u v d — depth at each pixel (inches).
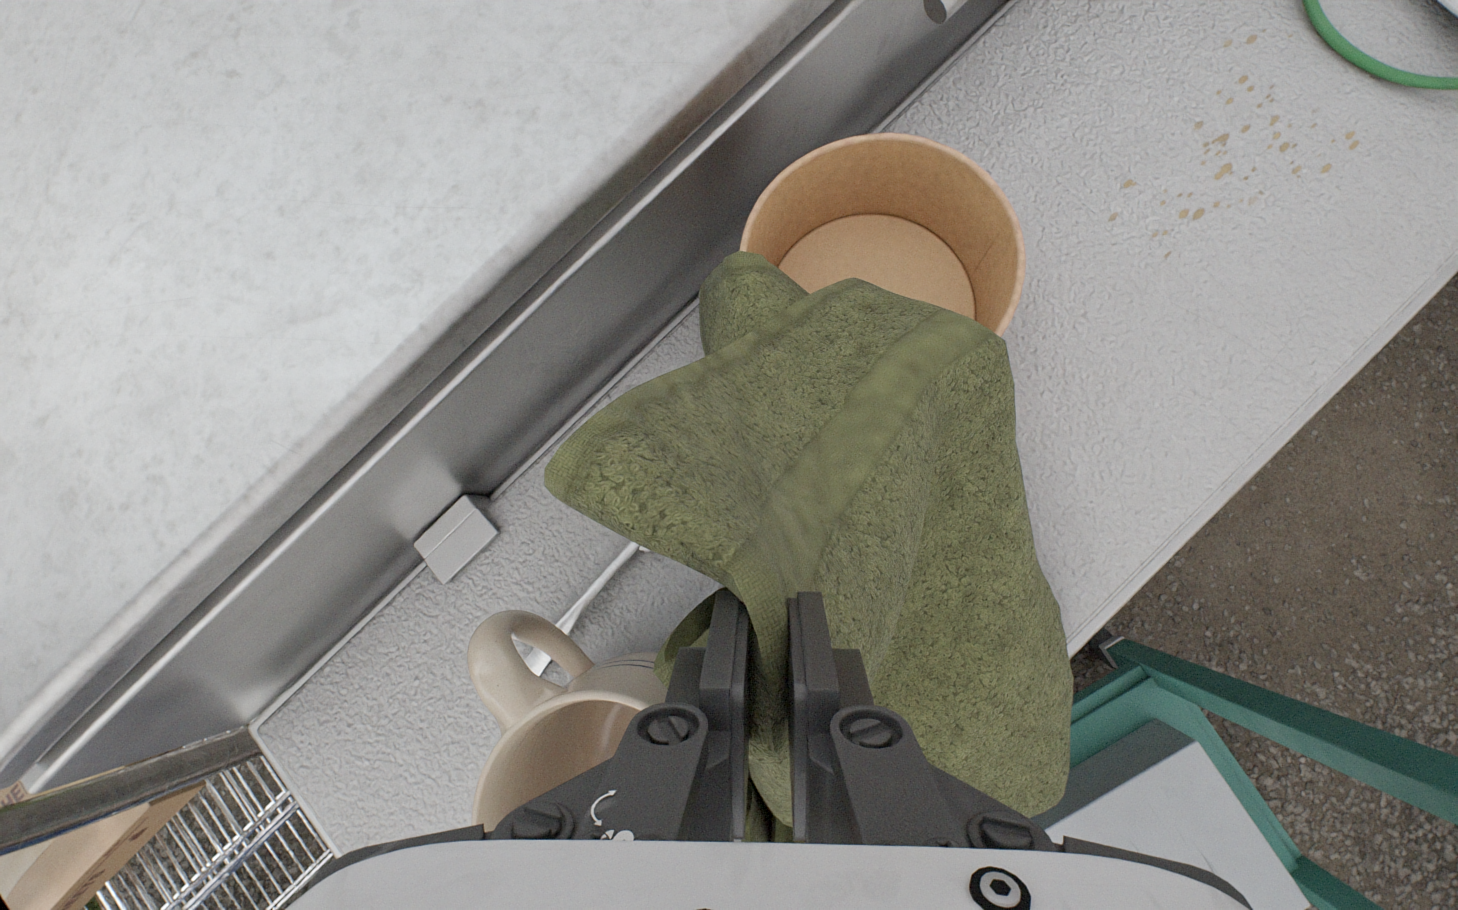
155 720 11.42
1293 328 12.42
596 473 5.61
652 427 6.38
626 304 12.71
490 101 9.80
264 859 48.36
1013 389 10.19
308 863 47.95
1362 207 12.61
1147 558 12.10
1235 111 13.17
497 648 9.40
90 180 10.42
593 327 12.43
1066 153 13.43
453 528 13.48
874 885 2.43
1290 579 43.57
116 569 9.33
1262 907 30.24
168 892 25.90
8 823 12.95
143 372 9.77
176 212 10.14
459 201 9.60
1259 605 43.54
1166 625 43.99
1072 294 12.98
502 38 9.95
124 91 10.61
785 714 5.57
